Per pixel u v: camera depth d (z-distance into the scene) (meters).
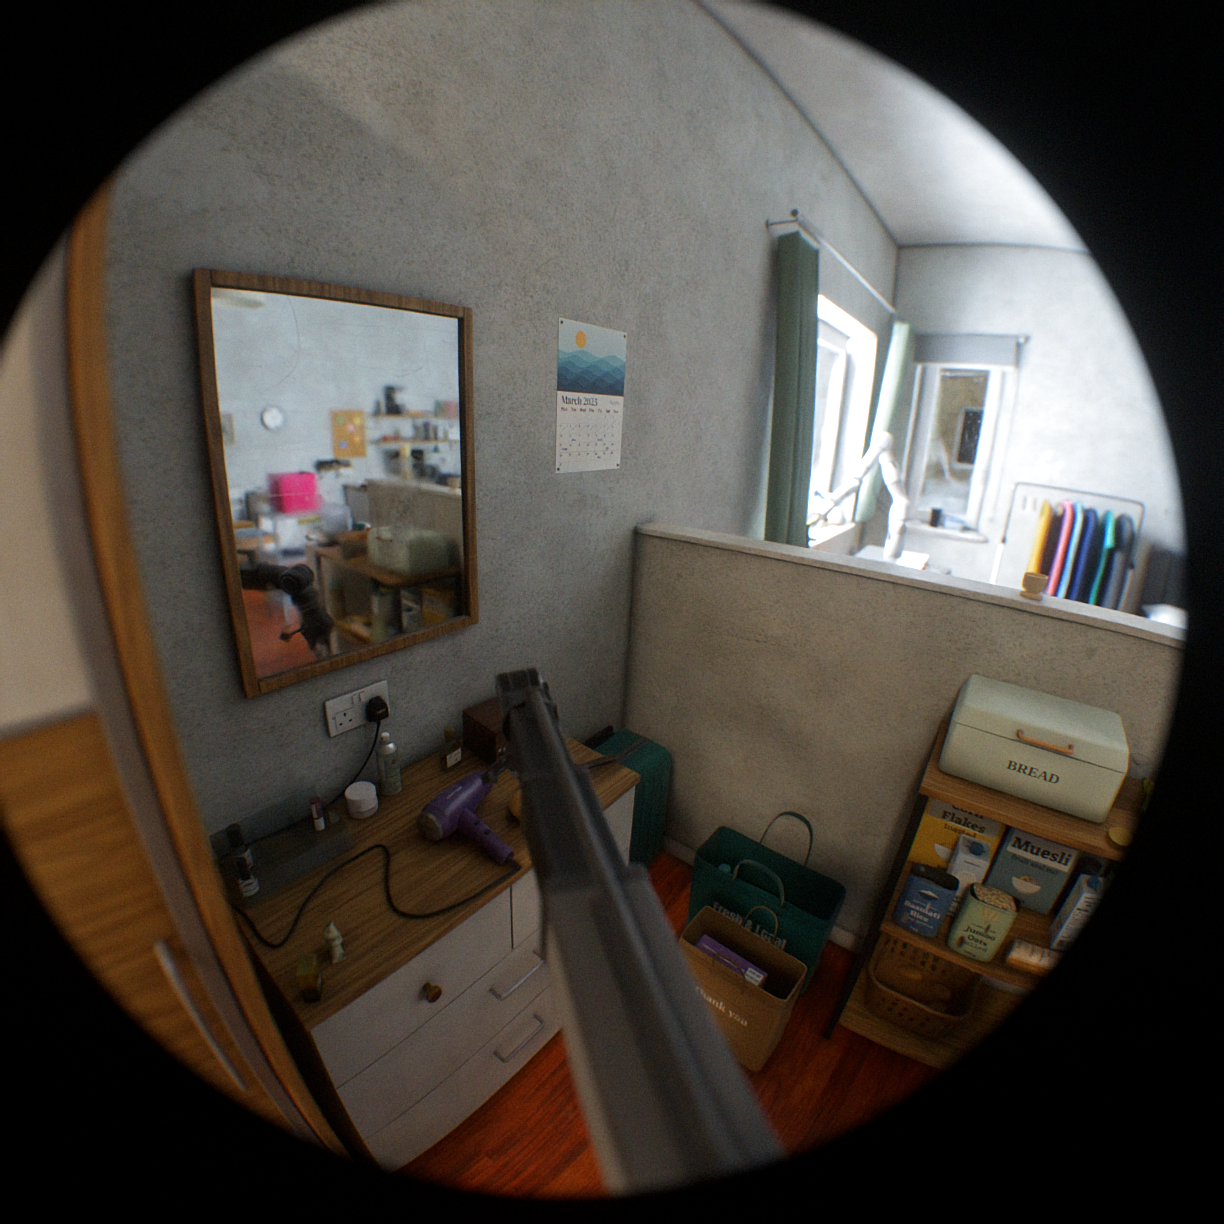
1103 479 3.245
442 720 1.353
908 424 4.065
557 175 1.230
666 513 1.962
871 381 3.815
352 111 0.845
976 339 3.571
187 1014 0.416
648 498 1.848
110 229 0.635
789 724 1.608
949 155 2.256
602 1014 0.338
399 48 0.862
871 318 3.526
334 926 0.775
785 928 1.429
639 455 1.750
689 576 1.734
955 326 3.681
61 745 0.321
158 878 0.385
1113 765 0.857
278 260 0.834
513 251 1.192
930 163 2.401
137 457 0.751
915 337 3.843
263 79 0.713
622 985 0.357
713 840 1.707
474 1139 1.067
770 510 2.358
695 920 1.408
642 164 1.446
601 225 1.383
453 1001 0.935
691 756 1.879
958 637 1.254
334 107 0.820
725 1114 0.271
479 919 0.938
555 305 1.328
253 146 0.747
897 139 2.230
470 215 1.085
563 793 0.576
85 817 0.339
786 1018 1.266
